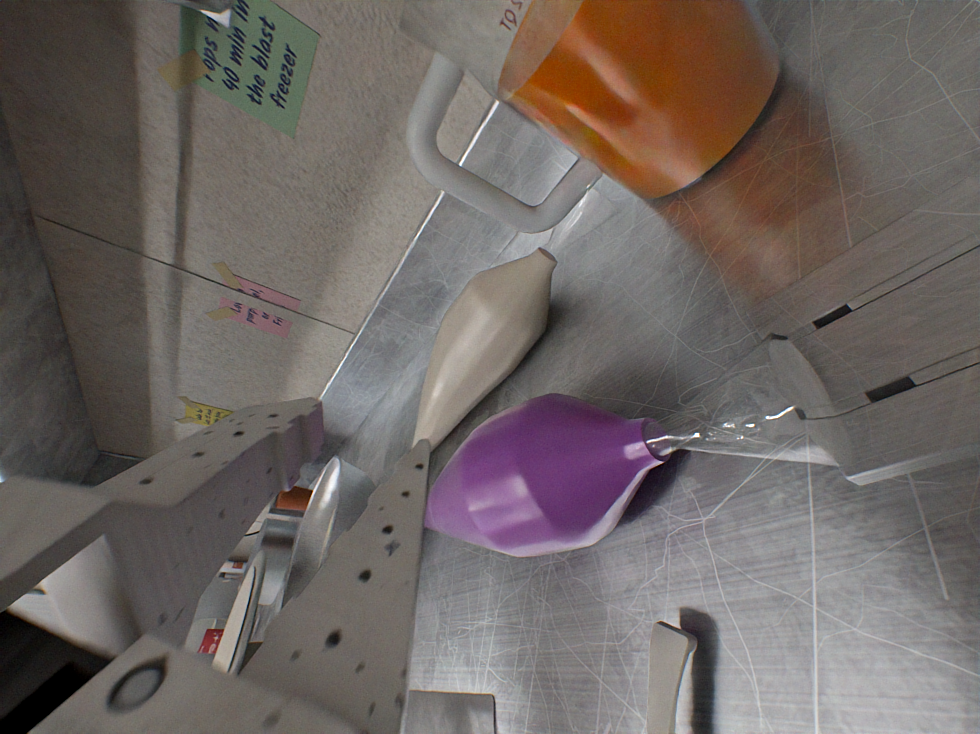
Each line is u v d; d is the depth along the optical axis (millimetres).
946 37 158
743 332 187
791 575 142
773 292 182
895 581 120
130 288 550
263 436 91
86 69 349
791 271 178
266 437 91
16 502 53
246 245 497
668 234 251
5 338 491
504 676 242
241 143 400
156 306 578
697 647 159
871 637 120
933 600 113
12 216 429
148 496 68
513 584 263
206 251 503
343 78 357
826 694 124
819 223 175
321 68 351
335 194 445
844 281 148
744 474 166
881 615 120
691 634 155
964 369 115
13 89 360
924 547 117
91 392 755
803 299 158
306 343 650
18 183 419
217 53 340
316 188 439
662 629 160
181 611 72
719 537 166
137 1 314
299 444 105
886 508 127
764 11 246
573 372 285
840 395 138
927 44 162
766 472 159
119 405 794
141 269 524
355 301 576
